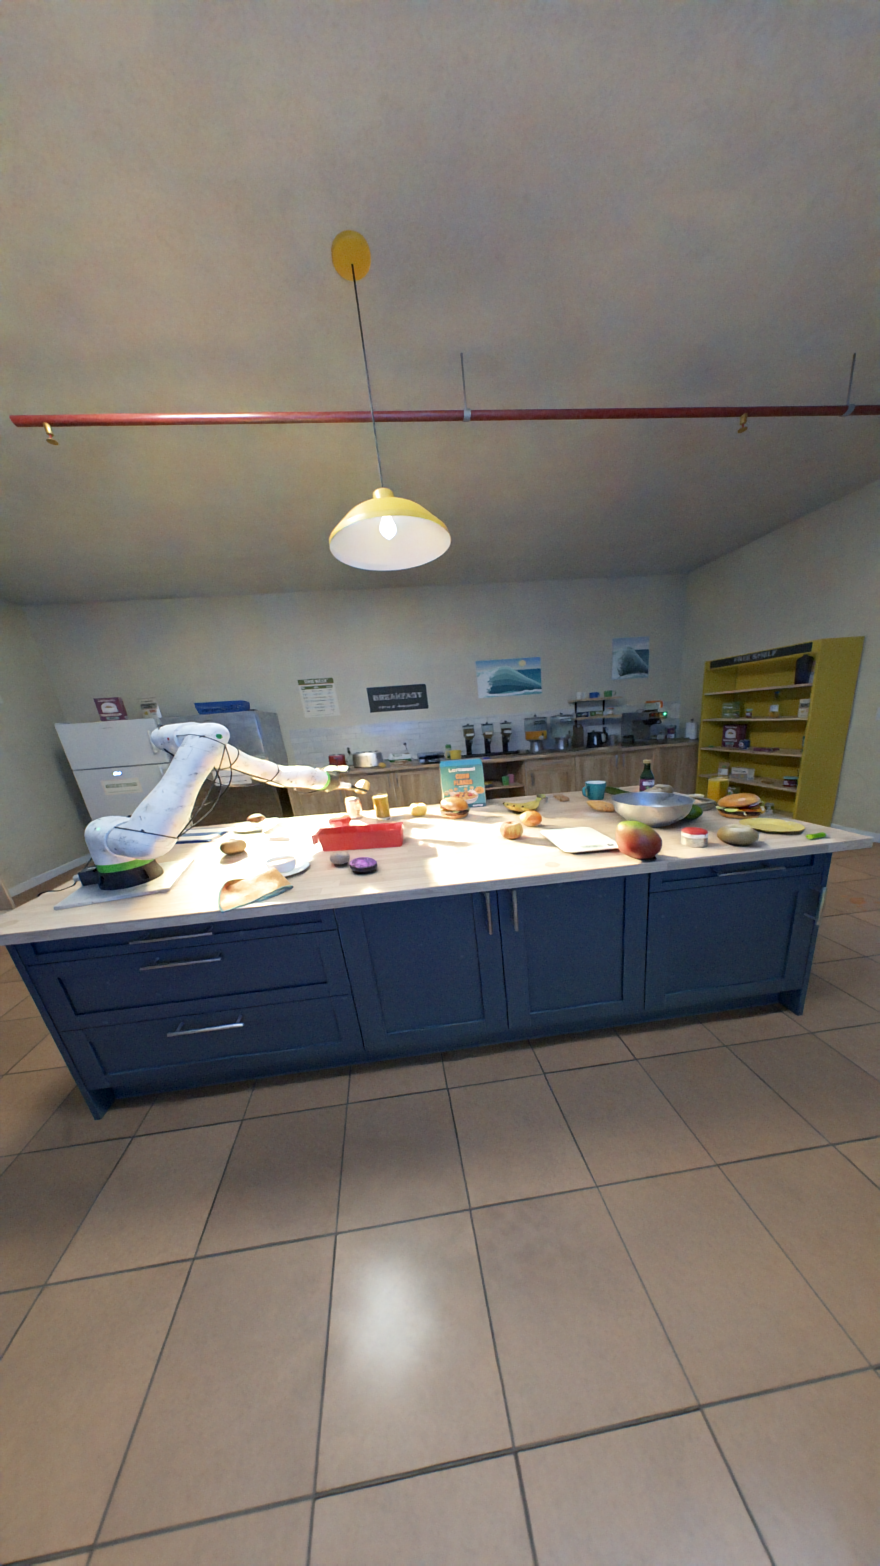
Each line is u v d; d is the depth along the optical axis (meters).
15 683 3.329
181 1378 0.677
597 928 1.163
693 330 1.387
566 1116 1.065
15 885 3.052
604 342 1.407
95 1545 0.541
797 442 2.051
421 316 1.268
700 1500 0.540
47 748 3.542
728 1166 0.923
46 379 1.386
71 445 1.696
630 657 4.190
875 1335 0.667
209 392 1.488
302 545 2.773
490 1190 0.912
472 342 1.369
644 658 4.209
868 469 2.356
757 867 1.162
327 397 1.550
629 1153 0.965
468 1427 0.609
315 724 4.052
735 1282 0.739
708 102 0.860
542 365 1.481
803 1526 0.518
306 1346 0.702
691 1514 0.531
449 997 1.176
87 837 1.039
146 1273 0.814
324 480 2.067
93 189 0.922
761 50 0.796
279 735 3.901
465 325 1.308
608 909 1.148
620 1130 1.019
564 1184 0.912
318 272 1.124
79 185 0.914
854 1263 0.752
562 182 0.972
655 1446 0.582
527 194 0.990
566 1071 1.198
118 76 0.769
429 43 0.758
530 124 0.872
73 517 2.227
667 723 4.429
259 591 3.604
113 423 1.357
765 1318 0.694
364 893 0.949
